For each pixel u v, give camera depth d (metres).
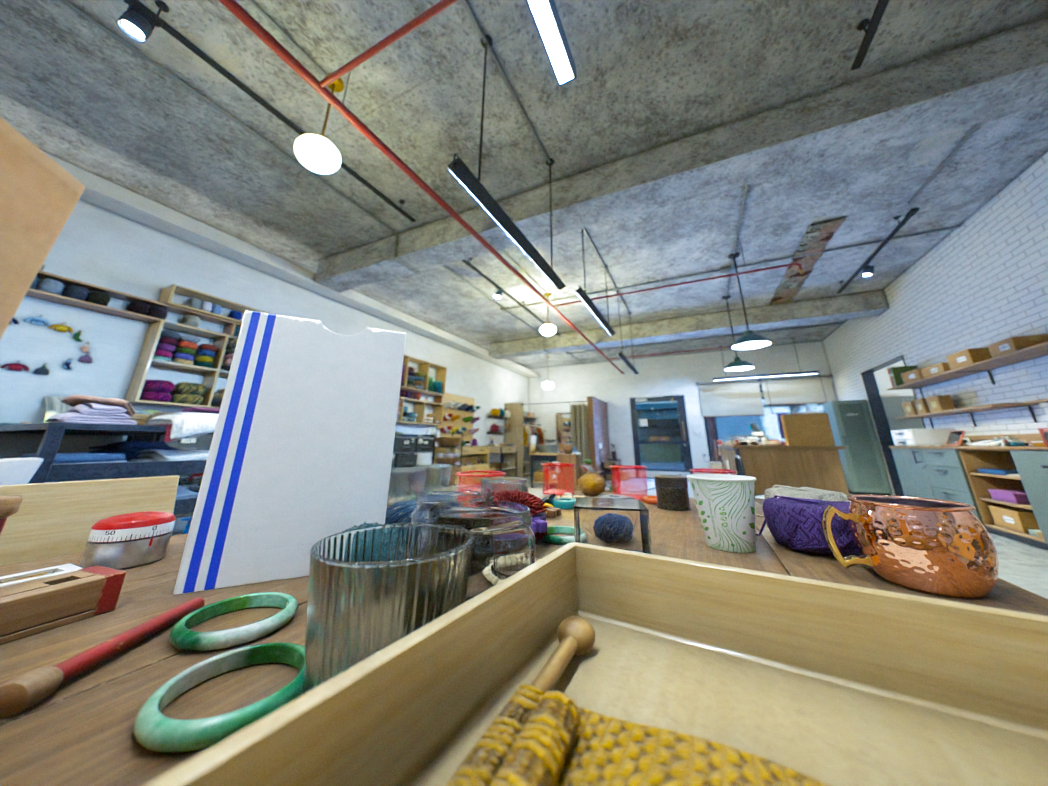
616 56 1.769
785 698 0.168
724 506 0.425
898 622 0.175
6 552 0.497
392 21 1.626
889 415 5.011
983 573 0.285
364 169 2.506
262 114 2.090
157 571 0.345
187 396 2.746
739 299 4.714
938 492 3.220
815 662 0.186
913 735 0.147
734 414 6.809
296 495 0.344
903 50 1.736
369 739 0.114
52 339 2.304
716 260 3.720
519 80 1.888
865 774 0.129
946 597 0.294
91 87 1.935
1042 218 2.414
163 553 0.381
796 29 1.651
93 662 0.193
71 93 1.969
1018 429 2.810
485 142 2.277
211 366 2.923
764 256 3.637
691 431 7.082
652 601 0.230
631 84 1.906
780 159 2.077
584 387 8.309
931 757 0.136
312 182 2.633
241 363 0.350
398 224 3.133
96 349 2.471
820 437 2.477
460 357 6.426
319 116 2.101
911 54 1.754
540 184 2.643
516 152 2.354
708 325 5.168
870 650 0.177
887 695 0.170
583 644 0.197
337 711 0.107
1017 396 2.781
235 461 0.330
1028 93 1.682
